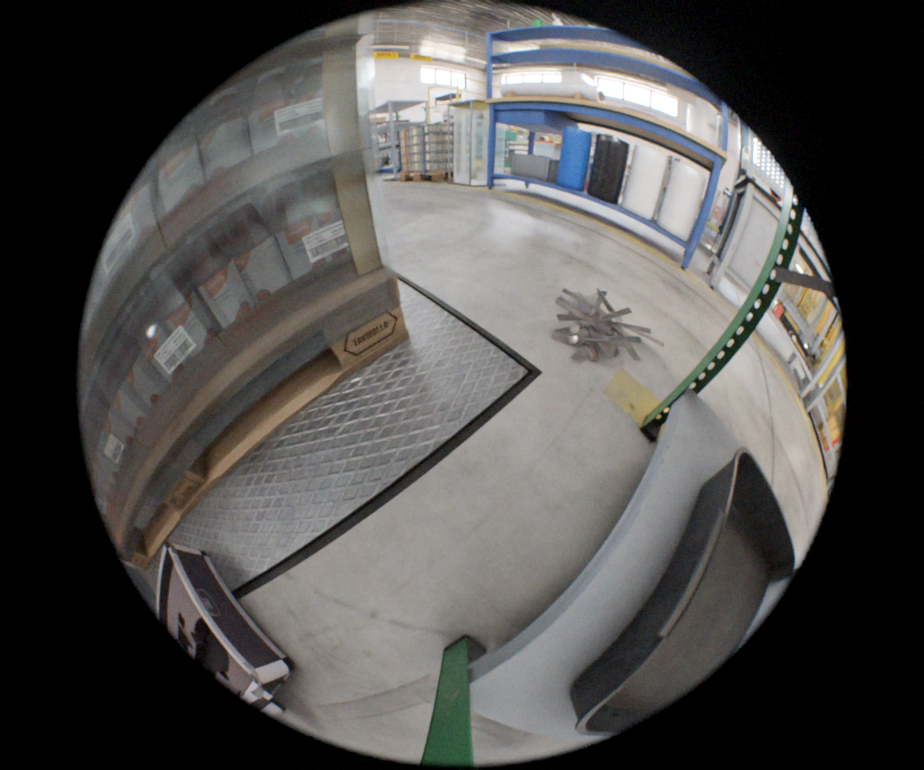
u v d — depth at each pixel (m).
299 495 0.283
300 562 0.221
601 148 0.786
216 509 0.234
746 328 0.138
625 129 0.709
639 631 0.075
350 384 0.404
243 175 0.116
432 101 4.406
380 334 0.410
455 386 0.401
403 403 0.382
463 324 0.493
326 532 0.263
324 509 0.275
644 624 0.079
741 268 0.565
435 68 2.997
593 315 0.471
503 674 0.085
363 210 0.280
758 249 0.374
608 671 0.052
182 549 0.112
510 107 0.873
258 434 0.319
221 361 0.241
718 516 0.092
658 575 0.122
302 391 0.368
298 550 0.237
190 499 0.208
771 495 0.074
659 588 0.106
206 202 0.099
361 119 3.657
